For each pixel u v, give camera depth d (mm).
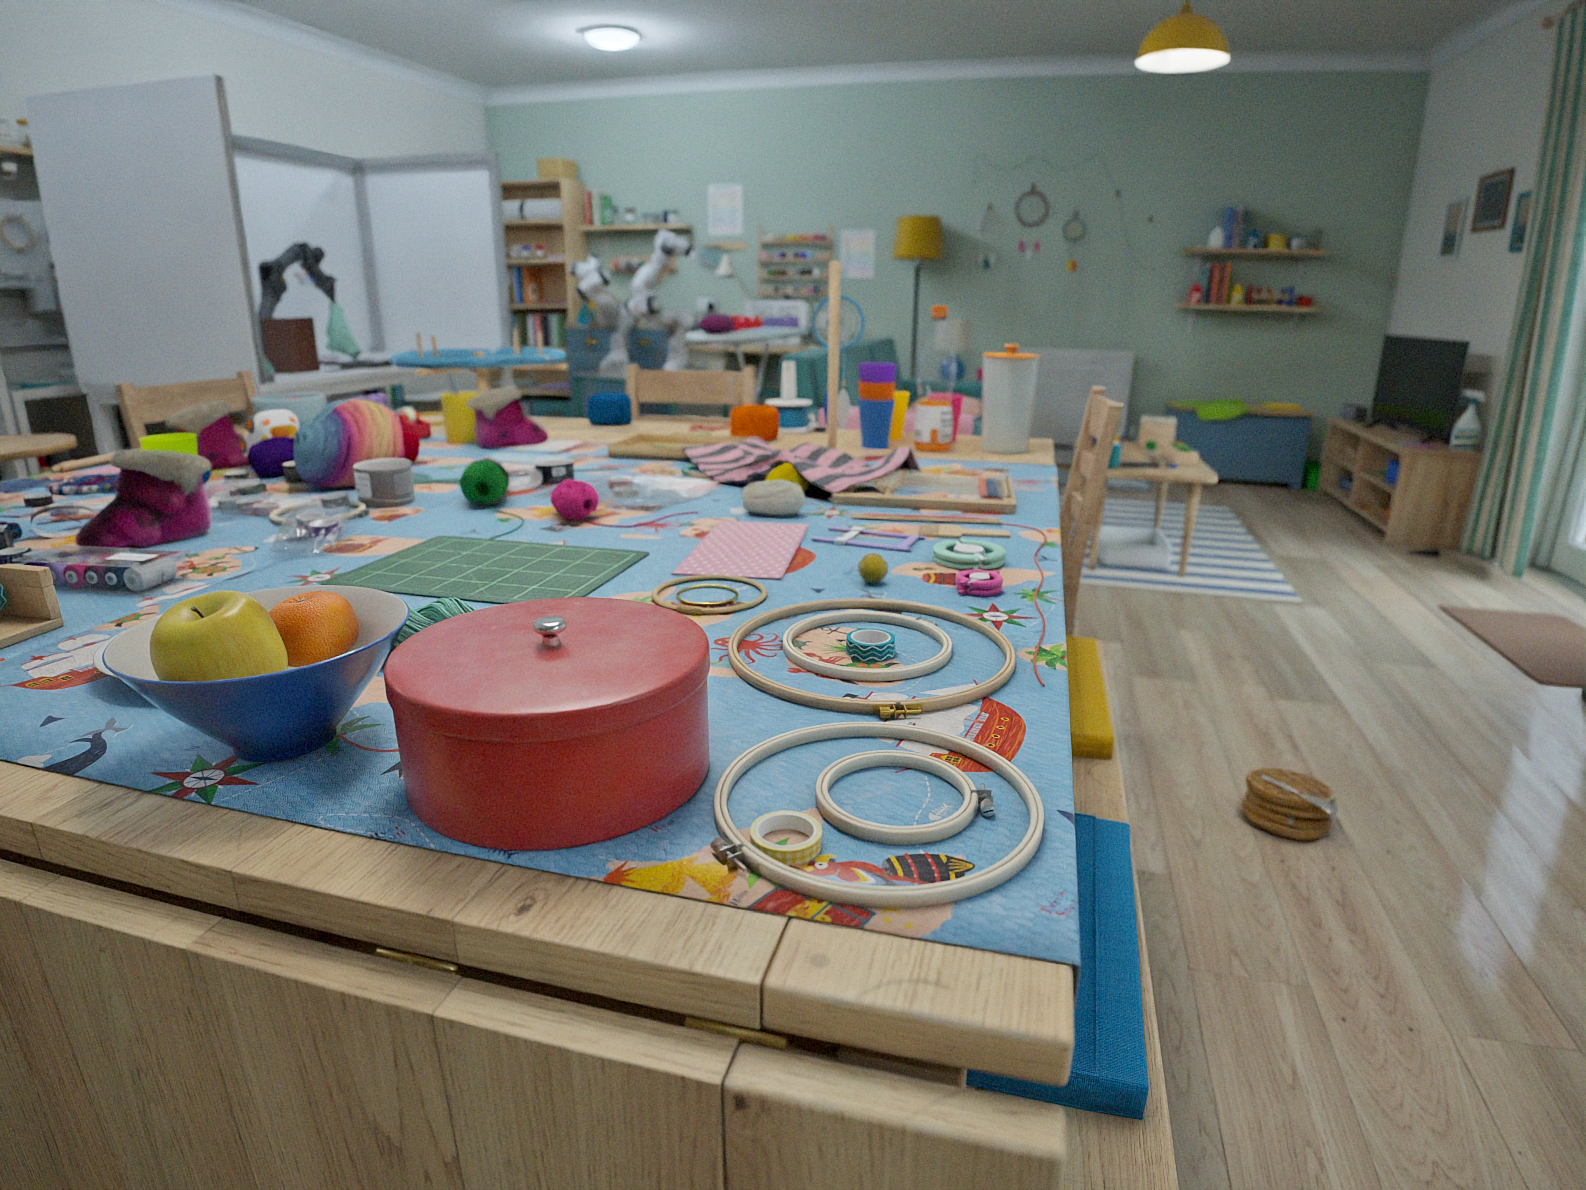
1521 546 3470
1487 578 3622
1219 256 5401
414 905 463
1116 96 5275
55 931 501
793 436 2033
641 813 527
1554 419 3614
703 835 526
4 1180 632
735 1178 414
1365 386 5408
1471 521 3777
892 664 773
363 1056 458
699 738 566
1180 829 1876
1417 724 2342
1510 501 3628
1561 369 3282
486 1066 434
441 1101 452
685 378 2599
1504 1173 1097
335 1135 488
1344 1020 1361
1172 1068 1280
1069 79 5311
